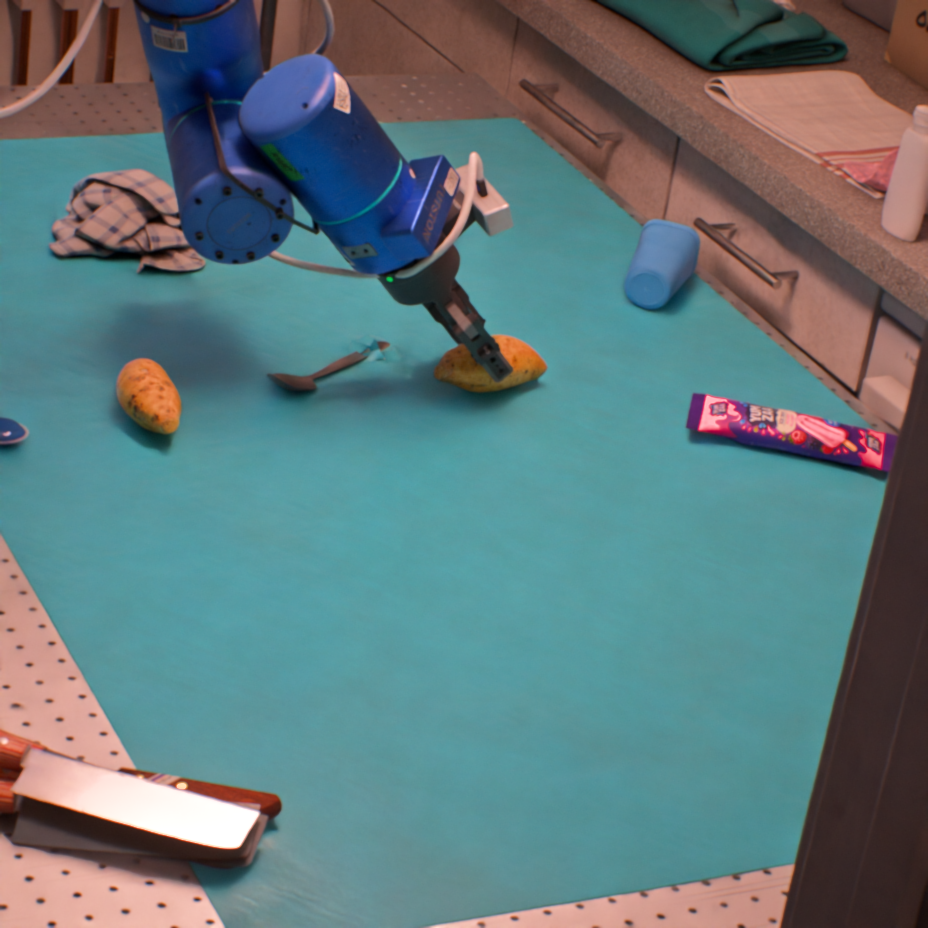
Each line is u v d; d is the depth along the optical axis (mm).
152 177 2734
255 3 3954
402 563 2231
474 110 3207
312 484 2330
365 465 2374
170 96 2389
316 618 2135
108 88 3106
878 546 1132
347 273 2432
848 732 1156
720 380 2630
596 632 2175
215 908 1792
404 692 2057
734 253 2945
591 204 2991
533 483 2387
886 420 2740
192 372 2489
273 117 2279
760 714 2099
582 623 2185
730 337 2724
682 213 3111
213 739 1967
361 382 2519
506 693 2076
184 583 2155
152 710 1989
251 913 1793
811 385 2649
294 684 2046
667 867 1903
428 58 3636
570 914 1841
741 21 3117
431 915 1817
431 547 2261
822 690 2144
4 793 1836
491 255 2826
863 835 1154
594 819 1943
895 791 1109
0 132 2943
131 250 2679
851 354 2845
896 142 2975
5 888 1782
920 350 1093
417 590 2195
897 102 3114
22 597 2105
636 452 2469
